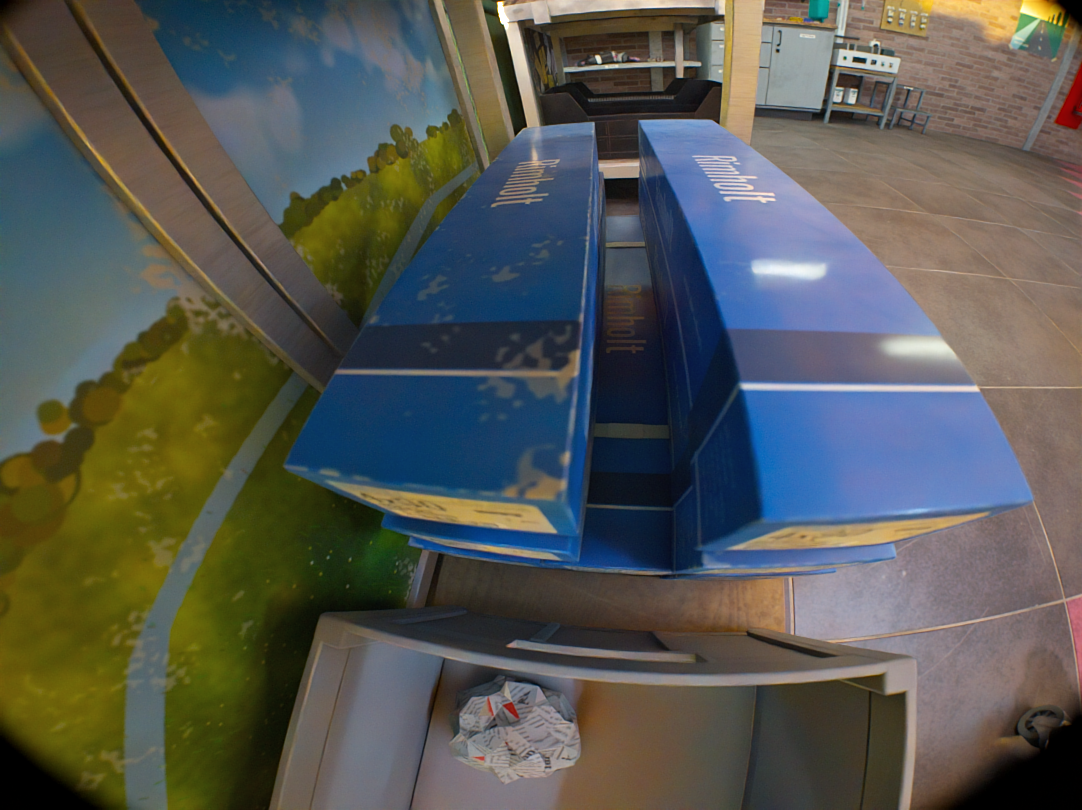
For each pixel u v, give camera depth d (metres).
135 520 0.117
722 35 1.736
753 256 0.141
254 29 0.133
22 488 0.075
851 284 0.121
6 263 0.070
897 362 0.094
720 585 0.284
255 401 0.192
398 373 0.123
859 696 0.106
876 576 0.371
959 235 0.886
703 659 0.146
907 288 0.745
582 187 0.216
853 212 1.041
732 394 0.104
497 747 0.162
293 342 0.211
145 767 0.066
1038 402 0.460
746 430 0.091
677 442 0.211
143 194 0.110
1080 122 1.319
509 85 1.050
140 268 0.122
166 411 0.139
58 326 0.092
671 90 1.360
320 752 0.112
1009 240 0.839
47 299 0.086
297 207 0.209
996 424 0.072
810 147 1.621
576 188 0.216
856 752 0.084
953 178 1.258
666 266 0.248
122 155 0.096
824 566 0.127
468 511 0.115
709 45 1.854
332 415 0.114
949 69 1.601
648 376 0.287
